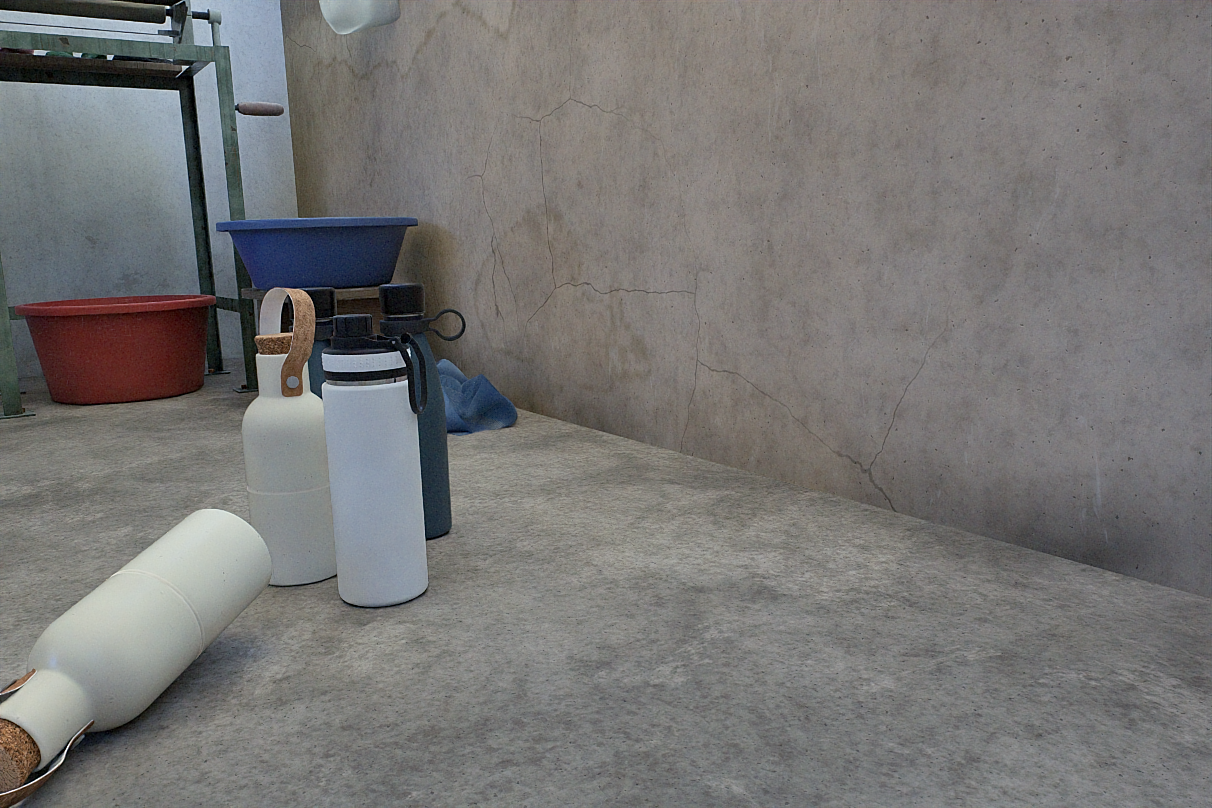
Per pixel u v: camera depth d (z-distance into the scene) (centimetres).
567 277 152.8
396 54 199.0
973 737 56.8
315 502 85.3
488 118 168.6
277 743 58.6
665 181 128.6
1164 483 78.3
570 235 150.5
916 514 100.0
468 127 175.5
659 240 131.3
